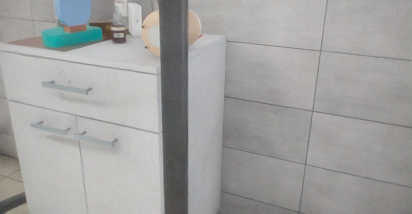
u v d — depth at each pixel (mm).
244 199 1471
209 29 1292
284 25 1182
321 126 1242
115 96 976
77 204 1190
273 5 1175
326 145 1257
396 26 1055
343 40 1125
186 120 575
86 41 1130
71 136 1096
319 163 1289
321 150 1270
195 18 1015
